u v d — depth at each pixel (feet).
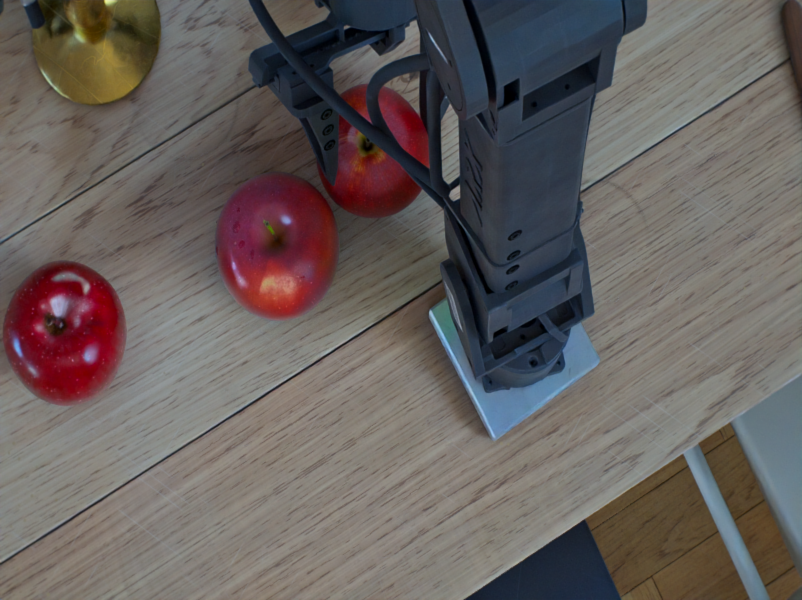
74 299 3.043
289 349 3.298
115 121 3.379
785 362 3.304
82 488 3.244
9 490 3.241
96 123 3.377
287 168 3.365
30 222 3.339
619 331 3.312
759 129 3.391
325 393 3.282
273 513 3.238
